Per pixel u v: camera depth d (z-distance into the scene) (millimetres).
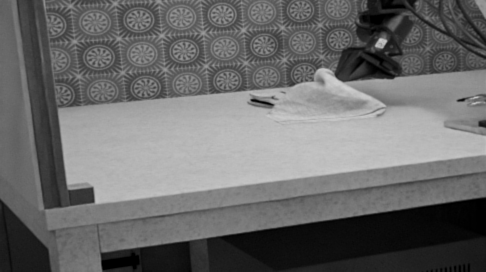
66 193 1141
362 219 2047
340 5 2257
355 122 1684
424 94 2013
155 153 1472
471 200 2665
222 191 1215
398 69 1823
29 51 1091
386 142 1476
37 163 1121
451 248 1851
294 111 1799
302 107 1798
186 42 2136
